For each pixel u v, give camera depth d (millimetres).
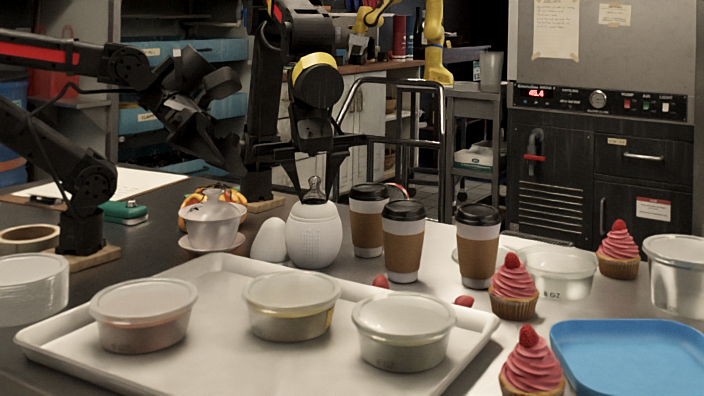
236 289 986
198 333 852
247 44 3642
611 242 1075
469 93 3317
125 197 1443
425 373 769
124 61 1084
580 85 3053
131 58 1087
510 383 700
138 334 793
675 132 2857
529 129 3167
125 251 1139
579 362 804
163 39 3754
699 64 2658
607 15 2999
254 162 1376
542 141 3136
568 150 3077
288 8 1092
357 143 1099
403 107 5378
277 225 1123
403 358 764
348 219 1336
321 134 995
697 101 2660
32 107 3185
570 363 801
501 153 3426
